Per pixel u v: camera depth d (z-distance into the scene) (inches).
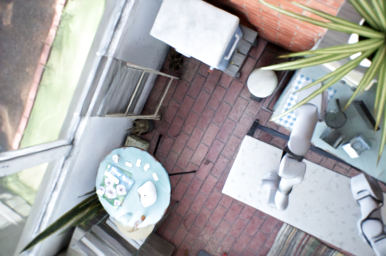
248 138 57.11
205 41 60.67
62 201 82.90
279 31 63.65
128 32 67.48
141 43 75.76
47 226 80.17
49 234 73.65
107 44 64.21
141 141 99.37
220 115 92.64
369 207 41.40
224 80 90.43
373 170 51.56
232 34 59.77
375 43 19.58
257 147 56.87
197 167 97.92
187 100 95.13
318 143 53.59
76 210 83.48
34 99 53.74
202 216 100.34
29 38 109.81
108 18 60.64
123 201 75.71
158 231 106.72
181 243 104.71
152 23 75.41
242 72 88.40
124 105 77.66
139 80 77.48
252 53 86.60
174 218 103.79
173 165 100.51
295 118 53.95
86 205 87.06
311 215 55.87
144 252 95.20
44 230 72.84
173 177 101.25
